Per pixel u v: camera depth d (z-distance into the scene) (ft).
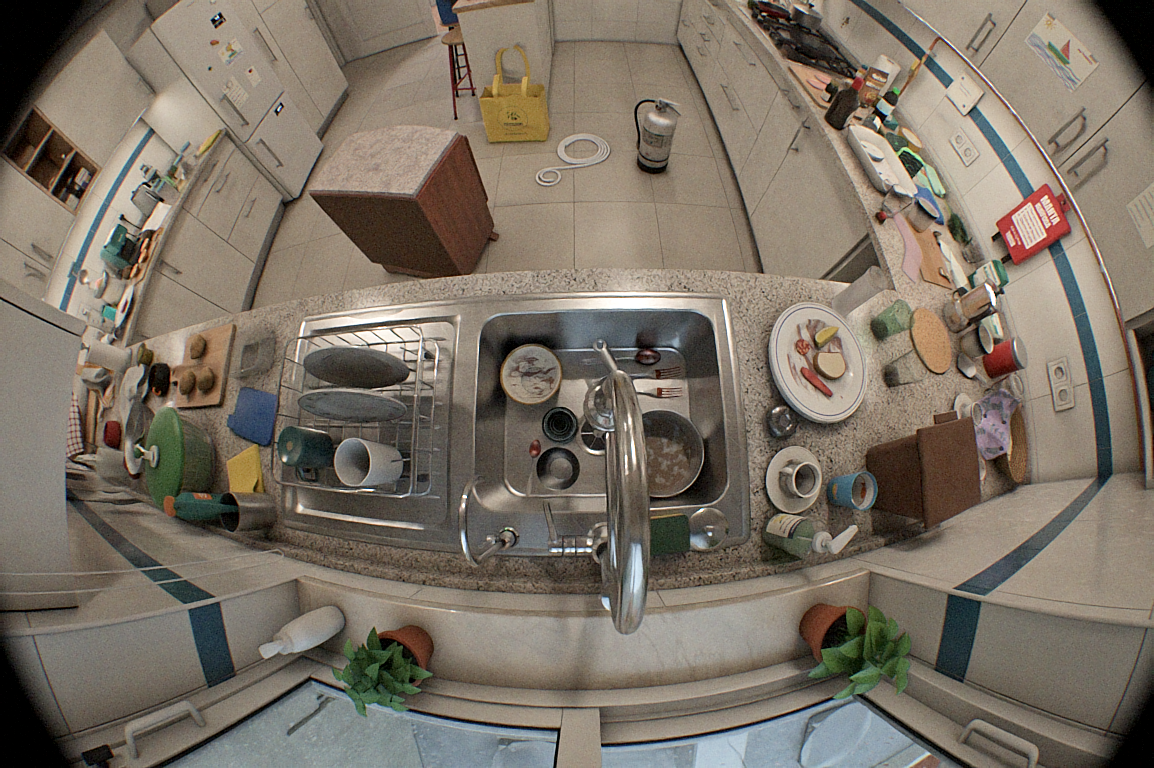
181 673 0.495
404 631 1.305
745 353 2.245
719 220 5.908
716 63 5.315
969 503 1.391
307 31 4.292
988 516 1.545
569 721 1.123
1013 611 0.516
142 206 2.588
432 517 2.032
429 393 2.201
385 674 0.991
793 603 1.447
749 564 1.900
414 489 2.068
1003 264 2.102
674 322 2.474
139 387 2.115
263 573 1.355
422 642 1.308
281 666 1.040
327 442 1.984
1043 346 1.692
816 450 2.102
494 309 2.302
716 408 2.269
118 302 2.509
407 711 1.070
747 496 2.033
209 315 4.320
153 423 1.602
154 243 2.717
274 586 1.264
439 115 6.719
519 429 2.764
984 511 1.696
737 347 2.254
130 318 2.455
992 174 1.868
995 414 1.977
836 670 0.993
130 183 2.231
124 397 2.092
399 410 1.911
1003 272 1.965
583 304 2.307
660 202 5.981
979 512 1.730
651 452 2.709
